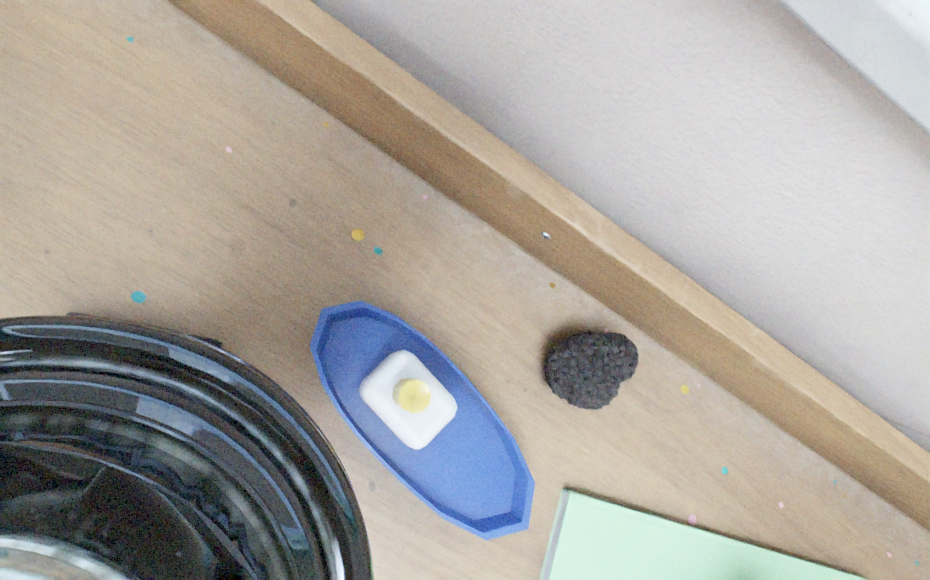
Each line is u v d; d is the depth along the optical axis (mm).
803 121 187
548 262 312
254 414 87
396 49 275
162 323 258
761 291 293
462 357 297
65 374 76
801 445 353
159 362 83
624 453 316
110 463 59
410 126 256
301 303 277
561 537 289
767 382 297
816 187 209
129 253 258
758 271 278
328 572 86
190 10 272
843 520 354
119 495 59
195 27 280
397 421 234
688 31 180
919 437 344
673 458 325
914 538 369
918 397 303
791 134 194
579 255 282
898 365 286
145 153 265
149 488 60
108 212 257
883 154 182
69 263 250
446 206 306
